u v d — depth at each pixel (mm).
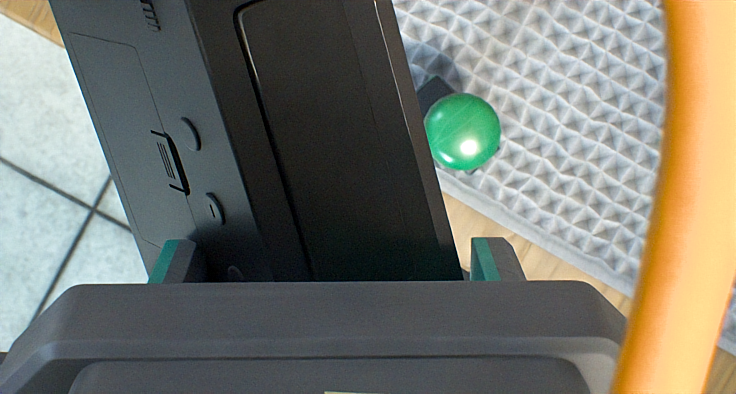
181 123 271
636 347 101
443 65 551
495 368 213
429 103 540
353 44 265
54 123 1447
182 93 266
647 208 559
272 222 266
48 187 1456
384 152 276
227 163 263
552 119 554
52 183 1455
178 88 266
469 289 234
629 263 562
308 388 207
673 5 83
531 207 559
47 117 1446
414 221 284
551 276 565
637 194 559
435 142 497
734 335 567
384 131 275
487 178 556
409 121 279
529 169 556
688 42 84
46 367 215
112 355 215
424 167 285
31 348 221
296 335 218
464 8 548
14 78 1441
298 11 257
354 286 235
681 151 90
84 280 1467
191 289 234
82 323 222
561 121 554
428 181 286
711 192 91
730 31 82
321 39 261
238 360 215
